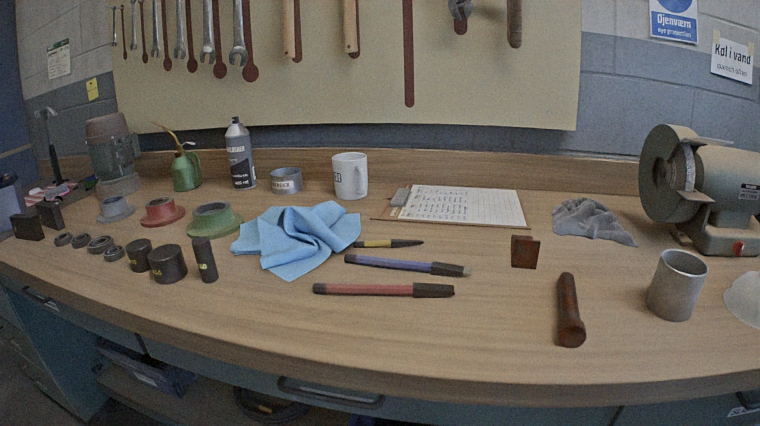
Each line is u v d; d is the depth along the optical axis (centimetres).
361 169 79.2
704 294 42.4
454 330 42.6
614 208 75.1
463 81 79.6
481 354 38.5
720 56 63.0
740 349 30.6
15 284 68.1
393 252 61.3
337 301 49.0
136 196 94.7
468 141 88.8
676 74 69.1
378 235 67.4
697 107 70.3
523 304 46.3
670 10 63.2
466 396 36.3
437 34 76.6
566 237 63.4
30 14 101.3
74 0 94.9
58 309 62.8
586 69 75.3
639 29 67.8
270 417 99.0
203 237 52.5
